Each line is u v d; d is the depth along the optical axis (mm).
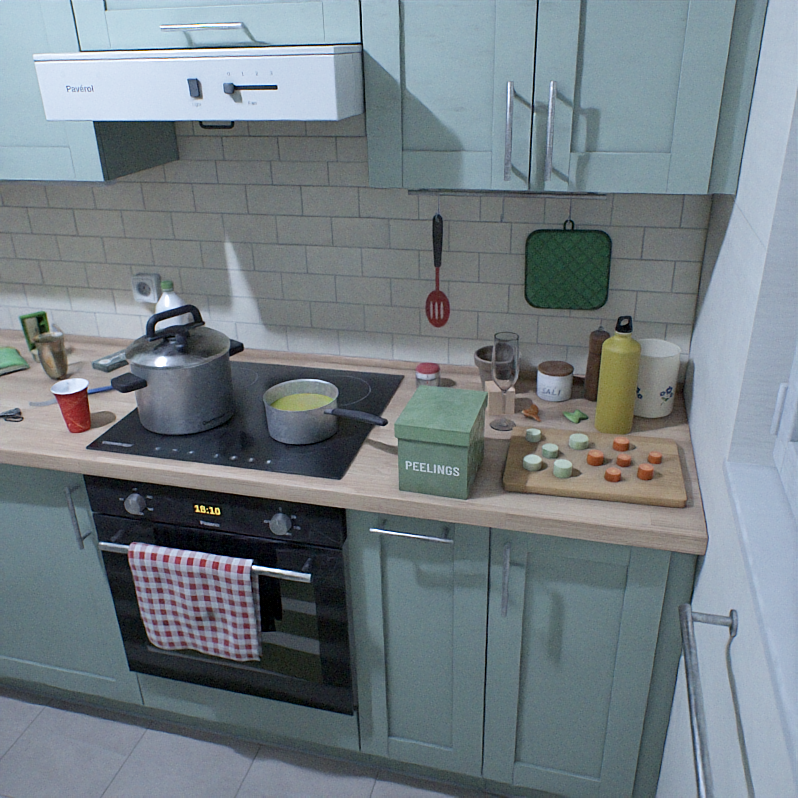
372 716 1788
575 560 1463
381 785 1917
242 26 1396
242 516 1594
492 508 1414
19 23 1557
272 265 1992
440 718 1743
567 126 1362
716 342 1429
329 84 1293
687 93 1291
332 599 1628
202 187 1949
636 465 1501
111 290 2158
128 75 1380
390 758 1932
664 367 1665
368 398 1844
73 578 1869
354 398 1846
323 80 1293
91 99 1419
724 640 1112
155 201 2001
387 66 1398
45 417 1811
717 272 1494
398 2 1348
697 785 823
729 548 1136
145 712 2118
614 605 1484
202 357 1640
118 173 1697
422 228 1844
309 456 1596
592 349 1764
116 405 1861
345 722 1821
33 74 1597
